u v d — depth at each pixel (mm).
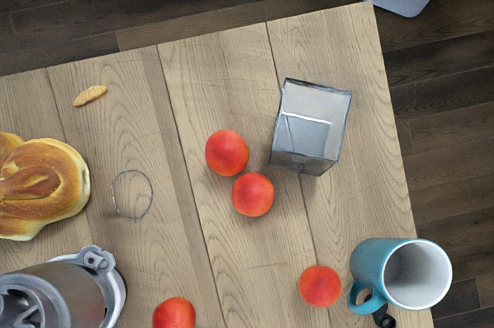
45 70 335
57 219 332
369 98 351
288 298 363
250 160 350
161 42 1095
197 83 342
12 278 228
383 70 349
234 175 350
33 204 302
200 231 353
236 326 362
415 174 1165
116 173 345
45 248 347
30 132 338
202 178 349
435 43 1134
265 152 350
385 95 351
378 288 279
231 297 360
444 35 1133
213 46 340
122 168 345
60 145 313
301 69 345
